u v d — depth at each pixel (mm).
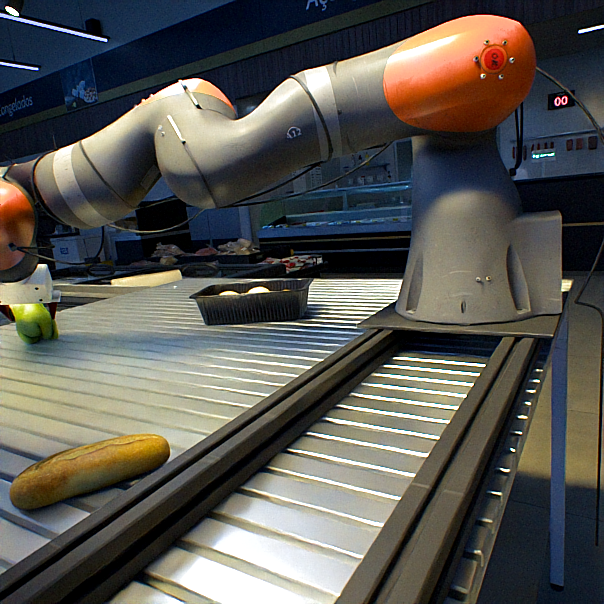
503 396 496
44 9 9454
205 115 723
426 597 272
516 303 759
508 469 441
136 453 480
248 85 7364
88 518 358
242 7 7081
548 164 8281
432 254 766
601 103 7705
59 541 336
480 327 718
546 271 742
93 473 458
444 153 792
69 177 757
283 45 6866
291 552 362
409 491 354
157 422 615
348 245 7208
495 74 647
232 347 903
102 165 758
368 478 447
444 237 751
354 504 411
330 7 6390
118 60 8639
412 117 698
